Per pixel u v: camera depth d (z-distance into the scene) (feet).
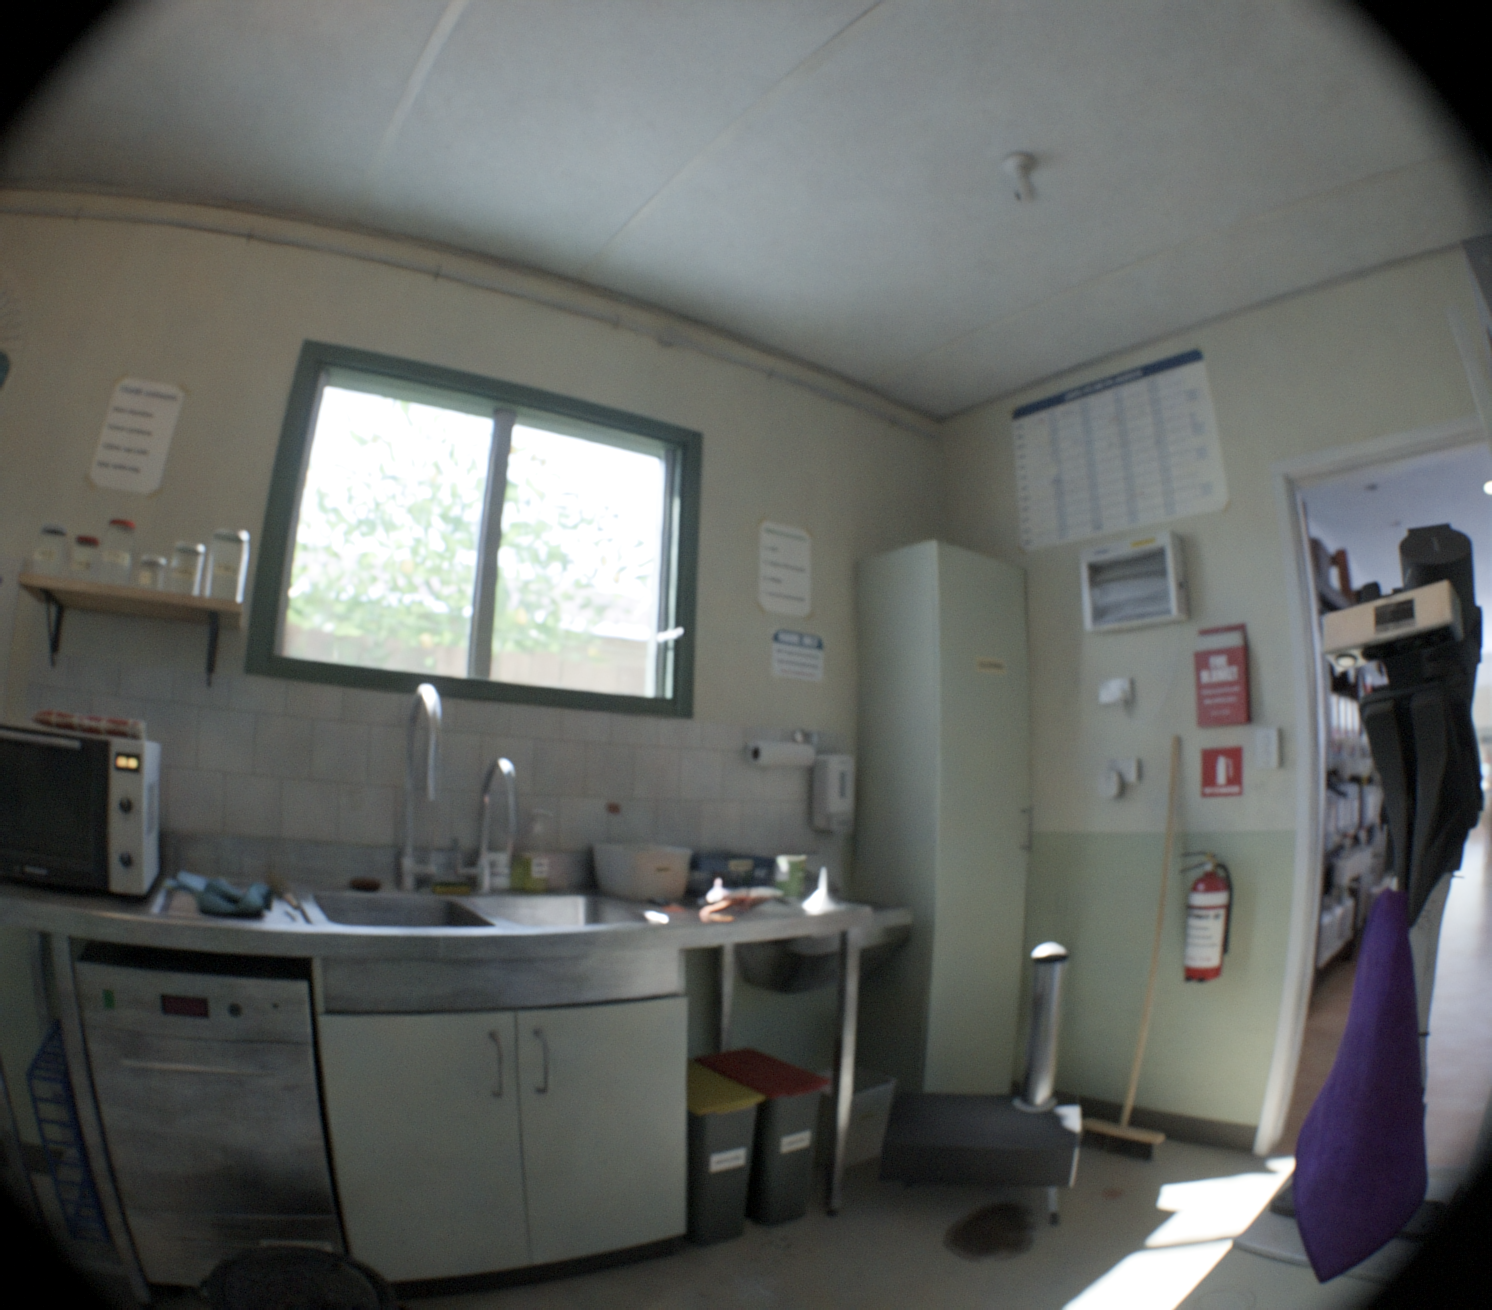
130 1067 3.240
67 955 3.147
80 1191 3.310
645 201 6.477
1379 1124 0.834
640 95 5.105
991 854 8.532
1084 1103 7.656
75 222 4.673
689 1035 7.596
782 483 9.062
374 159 5.496
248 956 4.290
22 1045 3.933
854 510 9.659
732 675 8.387
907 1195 6.319
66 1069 3.258
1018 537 9.624
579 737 7.324
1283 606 6.702
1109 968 7.821
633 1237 4.921
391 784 6.286
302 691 5.934
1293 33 3.251
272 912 4.412
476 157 5.697
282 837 5.687
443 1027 4.470
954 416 10.553
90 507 4.940
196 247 5.484
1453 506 14.555
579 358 7.750
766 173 6.076
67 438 4.800
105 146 4.274
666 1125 5.233
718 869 6.972
